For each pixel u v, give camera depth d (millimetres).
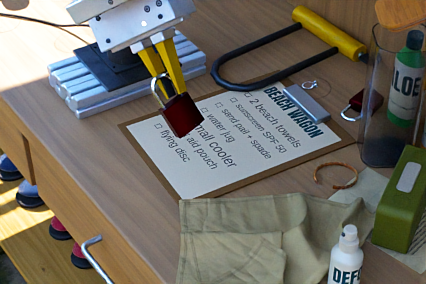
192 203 1217
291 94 1402
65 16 1621
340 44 1503
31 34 1572
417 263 1135
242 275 1115
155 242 1166
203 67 1462
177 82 1018
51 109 1397
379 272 1124
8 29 1585
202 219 1198
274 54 1521
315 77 1466
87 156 1305
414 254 1148
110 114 1386
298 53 1523
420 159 1180
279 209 1213
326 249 1141
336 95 1426
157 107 1401
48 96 1424
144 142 1324
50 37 1564
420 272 1123
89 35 1569
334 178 1267
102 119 1376
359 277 1064
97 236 1333
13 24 1599
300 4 1626
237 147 1315
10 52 1526
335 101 1413
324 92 1433
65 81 1397
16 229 2128
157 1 972
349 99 1387
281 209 1213
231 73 1475
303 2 1615
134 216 1205
